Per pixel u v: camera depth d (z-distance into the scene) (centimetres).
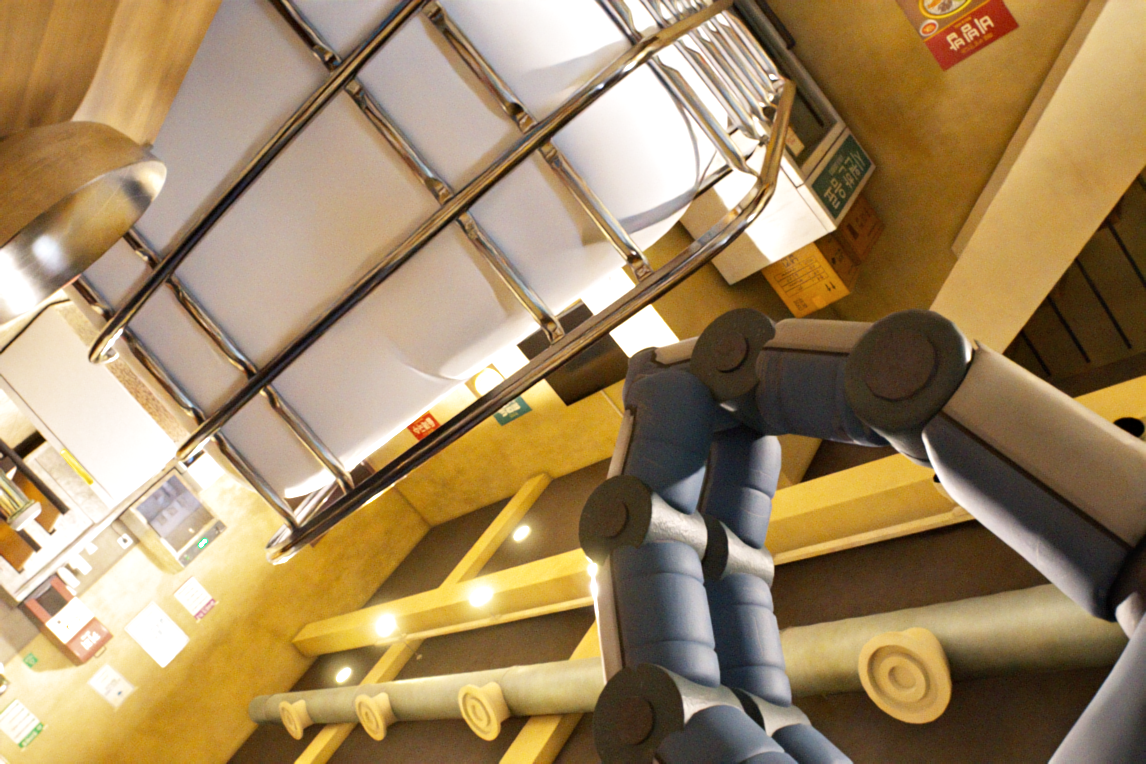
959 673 227.8
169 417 414.0
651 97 110.1
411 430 761.8
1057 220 299.1
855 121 409.5
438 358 127.5
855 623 256.3
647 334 404.2
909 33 372.7
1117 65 260.6
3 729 590.5
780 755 10.5
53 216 72.1
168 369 139.1
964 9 354.8
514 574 498.4
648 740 11.1
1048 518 9.7
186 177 123.2
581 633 445.3
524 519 665.6
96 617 650.2
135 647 660.2
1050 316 414.4
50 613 601.3
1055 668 209.8
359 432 138.0
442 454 759.2
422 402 135.7
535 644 471.7
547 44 105.2
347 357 129.2
